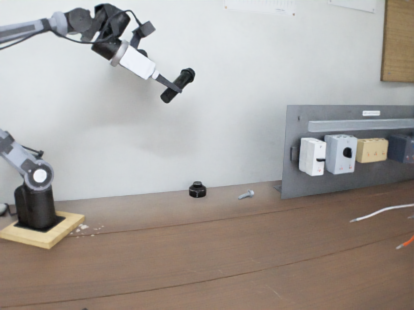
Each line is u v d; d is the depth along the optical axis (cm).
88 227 70.9
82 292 49.0
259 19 93.2
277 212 81.2
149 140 91.3
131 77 85.7
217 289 51.6
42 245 60.9
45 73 78.3
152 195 90.9
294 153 86.5
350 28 103.9
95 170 88.3
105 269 55.8
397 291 49.4
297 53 99.7
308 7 97.3
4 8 71.1
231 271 56.7
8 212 75.6
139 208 82.1
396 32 108.6
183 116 92.9
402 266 56.4
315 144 80.0
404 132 99.9
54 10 75.3
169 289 51.3
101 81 83.4
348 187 96.8
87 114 84.2
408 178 105.6
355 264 58.0
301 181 90.3
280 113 102.6
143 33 67.7
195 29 88.1
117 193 91.8
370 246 64.1
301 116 85.5
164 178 95.3
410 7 108.3
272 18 94.4
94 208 81.0
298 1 95.8
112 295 49.1
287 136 85.5
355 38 105.4
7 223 69.9
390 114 96.0
